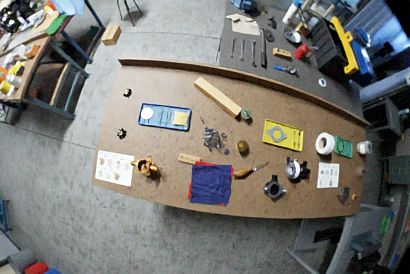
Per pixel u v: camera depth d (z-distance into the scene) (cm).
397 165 100.8
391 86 74.1
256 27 80.3
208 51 176.7
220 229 152.0
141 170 66.7
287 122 73.3
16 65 80.6
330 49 61.0
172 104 75.2
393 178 105.7
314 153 71.1
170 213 155.0
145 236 151.9
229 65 77.5
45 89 129.4
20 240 145.5
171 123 73.6
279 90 75.5
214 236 151.1
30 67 83.3
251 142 72.4
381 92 94.4
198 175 69.8
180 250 149.5
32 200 156.3
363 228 66.6
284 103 74.6
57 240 149.2
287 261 143.0
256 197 69.2
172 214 154.9
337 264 64.1
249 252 147.3
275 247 146.8
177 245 150.3
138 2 194.1
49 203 156.2
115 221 154.1
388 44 77.5
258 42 79.6
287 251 139.9
